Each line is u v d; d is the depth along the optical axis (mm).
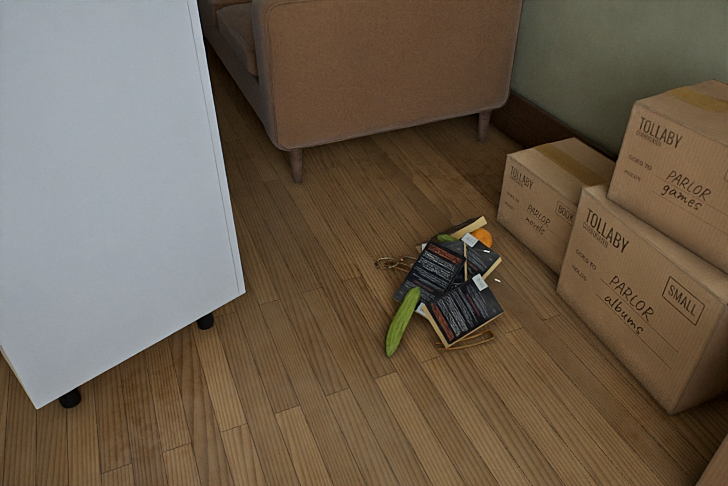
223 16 2066
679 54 1488
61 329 1086
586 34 1761
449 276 1449
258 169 2035
